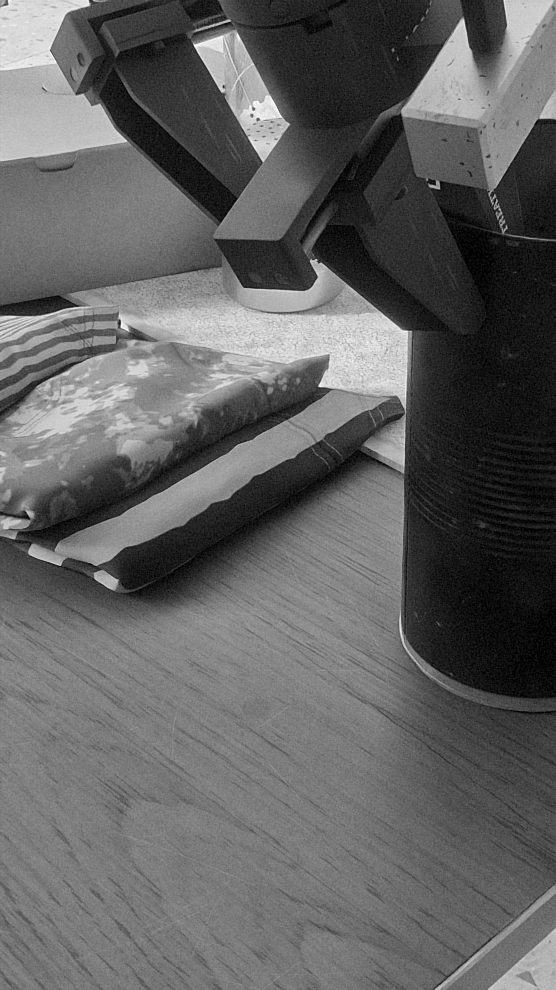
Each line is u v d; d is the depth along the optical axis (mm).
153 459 747
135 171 915
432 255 540
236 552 747
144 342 867
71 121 933
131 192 921
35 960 563
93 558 716
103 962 562
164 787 628
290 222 482
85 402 794
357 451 811
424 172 473
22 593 726
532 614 630
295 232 483
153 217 934
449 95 458
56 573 737
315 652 689
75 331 852
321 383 856
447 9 489
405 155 511
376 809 616
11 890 589
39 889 589
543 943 1511
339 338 893
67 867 596
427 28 488
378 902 580
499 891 583
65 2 3635
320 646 692
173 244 947
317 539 753
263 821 612
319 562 739
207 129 637
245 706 663
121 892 586
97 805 621
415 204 529
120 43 628
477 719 654
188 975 557
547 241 544
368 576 730
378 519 765
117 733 652
